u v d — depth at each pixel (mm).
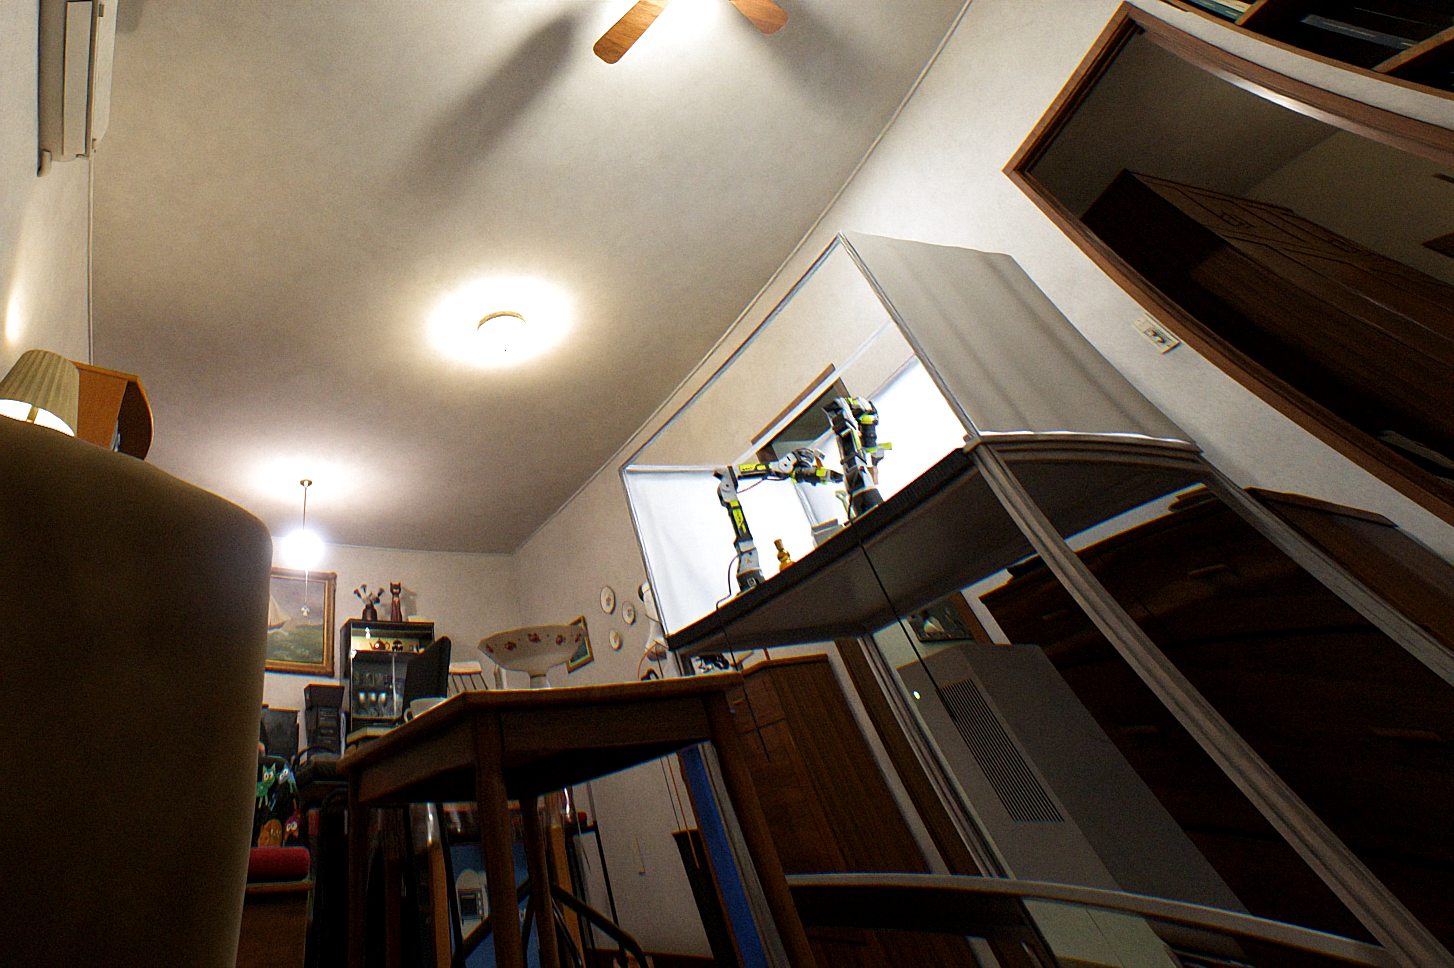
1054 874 1237
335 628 4984
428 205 3502
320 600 5162
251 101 3149
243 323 3938
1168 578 1490
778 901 664
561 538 5284
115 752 418
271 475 4937
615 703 803
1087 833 1214
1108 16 2294
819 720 2369
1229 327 2569
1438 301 2730
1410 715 1259
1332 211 3424
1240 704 1393
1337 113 1657
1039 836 1256
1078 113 3229
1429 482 1473
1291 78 1711
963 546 1685
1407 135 1539
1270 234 2912
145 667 478
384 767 996
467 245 3660
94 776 404
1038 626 1687
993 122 2761
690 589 2132
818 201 3659
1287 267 2579
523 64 3106
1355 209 3364
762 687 2497
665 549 2267
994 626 2067
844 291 3389
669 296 3981
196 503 641
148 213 3477
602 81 3170
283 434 4603
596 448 4904
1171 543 1495
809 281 3667
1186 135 3409
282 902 1165
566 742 747
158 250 3615
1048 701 1386
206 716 457
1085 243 2174
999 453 1262
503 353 3905
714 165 3466
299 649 4733
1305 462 1573
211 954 363
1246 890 1389
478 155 3353
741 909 1983
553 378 4349
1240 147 3501
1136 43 3009
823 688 2482
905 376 2354
